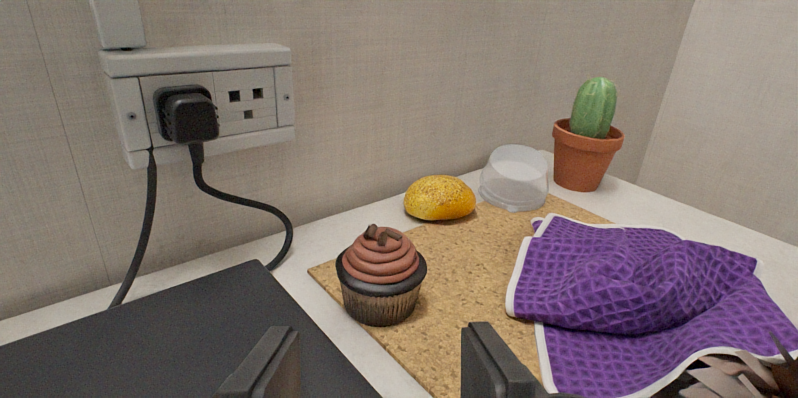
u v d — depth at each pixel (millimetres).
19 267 305
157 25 304
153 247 361
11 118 272
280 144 402
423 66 481
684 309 318
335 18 391
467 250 413
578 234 435
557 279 349
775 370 224
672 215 523
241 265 297
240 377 82
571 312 313
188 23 316
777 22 811
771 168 872
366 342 308
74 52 280
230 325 248
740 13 848
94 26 282
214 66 314
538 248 378
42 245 309
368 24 415
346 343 305
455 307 341
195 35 322
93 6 268
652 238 455
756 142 880
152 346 231
